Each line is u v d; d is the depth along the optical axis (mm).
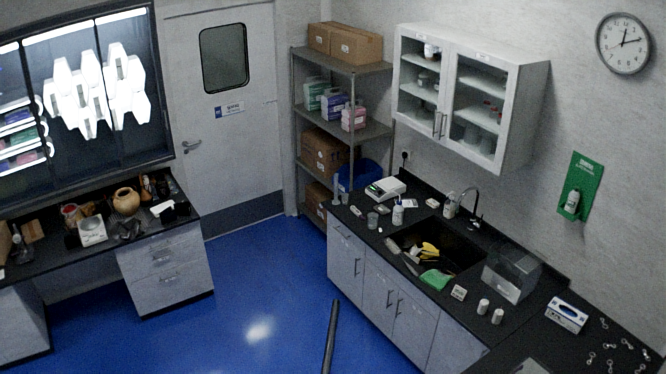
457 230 2863
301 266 3832
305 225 4322
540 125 2253
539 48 2089
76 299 3380
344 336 3181
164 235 2959
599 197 2043
